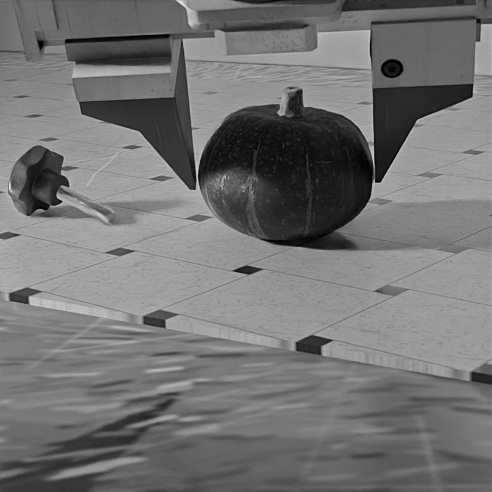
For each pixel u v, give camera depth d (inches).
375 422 14.58
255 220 20.75
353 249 20.85
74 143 29.96
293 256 20.57
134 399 15.44
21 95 36.98
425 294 18.53
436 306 18.00
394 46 18.79
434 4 18.43
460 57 18.86
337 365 16.31
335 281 19.25
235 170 20.69
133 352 16.98
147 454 13.95
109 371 16.35
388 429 14.39
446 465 13.47
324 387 15.63
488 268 19.64
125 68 19.48
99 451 14.06
